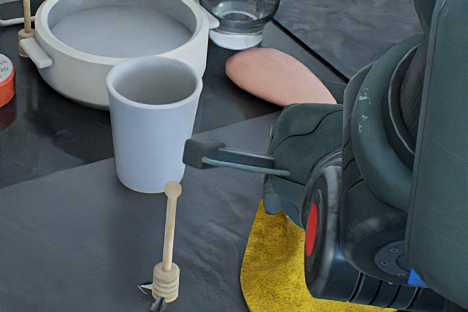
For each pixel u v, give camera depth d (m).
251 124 0.992
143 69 0.900
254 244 0.839
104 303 0.782
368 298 0.533
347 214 0.459
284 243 0.842
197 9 1.054
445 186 0.228
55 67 0.994
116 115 0.858
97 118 0.991
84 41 1.044
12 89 1.004
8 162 0.926
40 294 0.787
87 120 0.987
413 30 1.156
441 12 0.237
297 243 0.803
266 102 1.027
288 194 0.672
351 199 0.459
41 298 0.784
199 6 1.061
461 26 0.225
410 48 0.438
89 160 0.934
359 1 1.210
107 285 0.799
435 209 0.232
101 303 0.782
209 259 0.828
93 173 0.917
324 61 1.095
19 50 1.086
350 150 0.474
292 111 0.687
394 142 0.415
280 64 1.038
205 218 0.871
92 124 0.982
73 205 0.878
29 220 0.859
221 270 0.818
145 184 0.888
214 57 1.096
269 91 1.009
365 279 0.522
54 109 1.001
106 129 0.976
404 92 0.405
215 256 0.832
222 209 0.882
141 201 0.887
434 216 0.232
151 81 0.906
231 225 0.865
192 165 0.672
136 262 0.822
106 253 0.829
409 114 0.401
